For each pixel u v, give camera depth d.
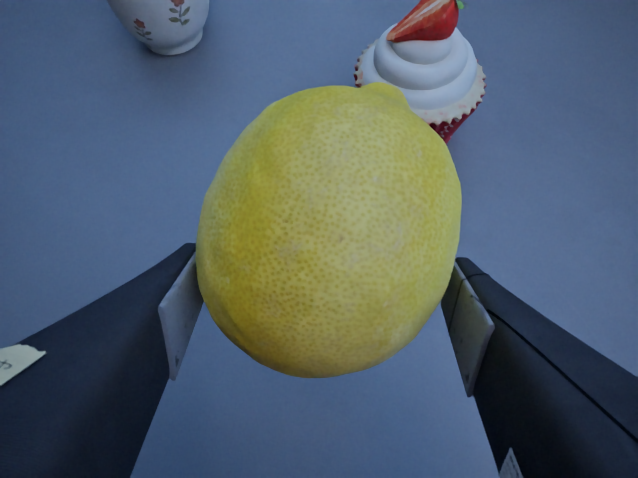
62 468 0.052
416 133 0.085
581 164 0.243
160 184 0.242
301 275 0.077
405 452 0.180
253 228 0.079
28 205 0.237
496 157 0.246
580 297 0.209
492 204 0.233
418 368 0.195
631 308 0.206
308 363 0.085
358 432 0.184
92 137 0.258
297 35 0.295
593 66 0.278
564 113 0.260
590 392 0.063
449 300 0.105
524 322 0.080
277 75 0.278
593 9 0.304
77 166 0.249
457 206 0.090
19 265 0.221
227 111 0.265
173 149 0.253
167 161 0.249
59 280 0.217
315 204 0.077
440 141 0.092
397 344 0.087
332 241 0.076
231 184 0.086
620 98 0.265
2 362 0.062
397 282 0.080
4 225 0.232
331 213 0.076
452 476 0.176
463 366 0.093
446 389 0.191
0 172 0.248
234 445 0.182
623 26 0.295
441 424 0.185
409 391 0.191
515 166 0.243
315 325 0.079
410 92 0.207
